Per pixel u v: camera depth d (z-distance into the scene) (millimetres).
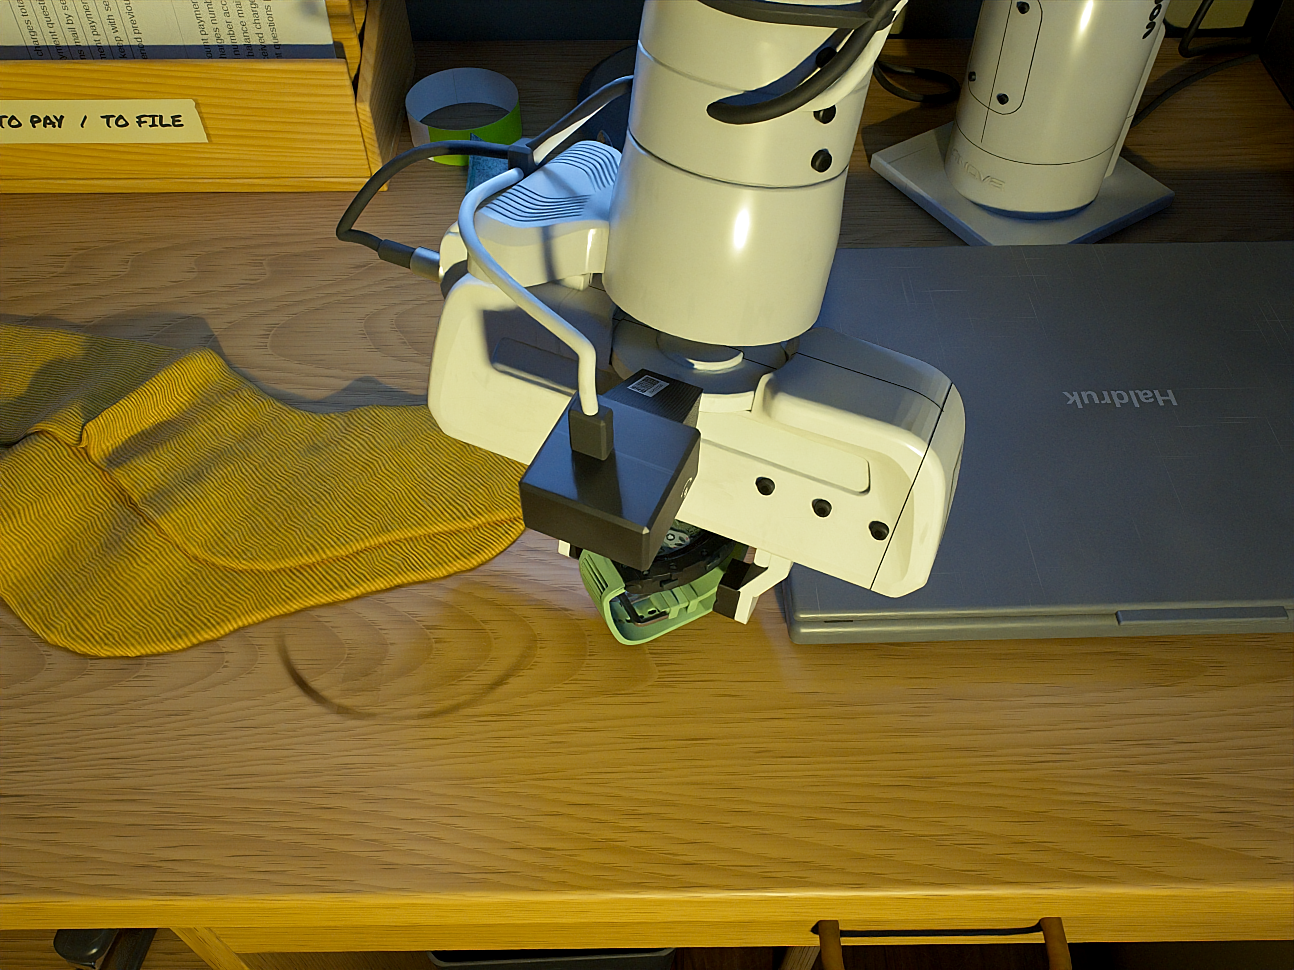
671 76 312
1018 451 510
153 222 658
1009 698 462
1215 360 547
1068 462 506
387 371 581
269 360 586
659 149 325
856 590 462
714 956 1110
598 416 317
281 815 430
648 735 451
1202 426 520
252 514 513
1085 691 464
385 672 469
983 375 540
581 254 364
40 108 629
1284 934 502
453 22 789
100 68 611
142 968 712
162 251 641
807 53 299
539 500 326
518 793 436
